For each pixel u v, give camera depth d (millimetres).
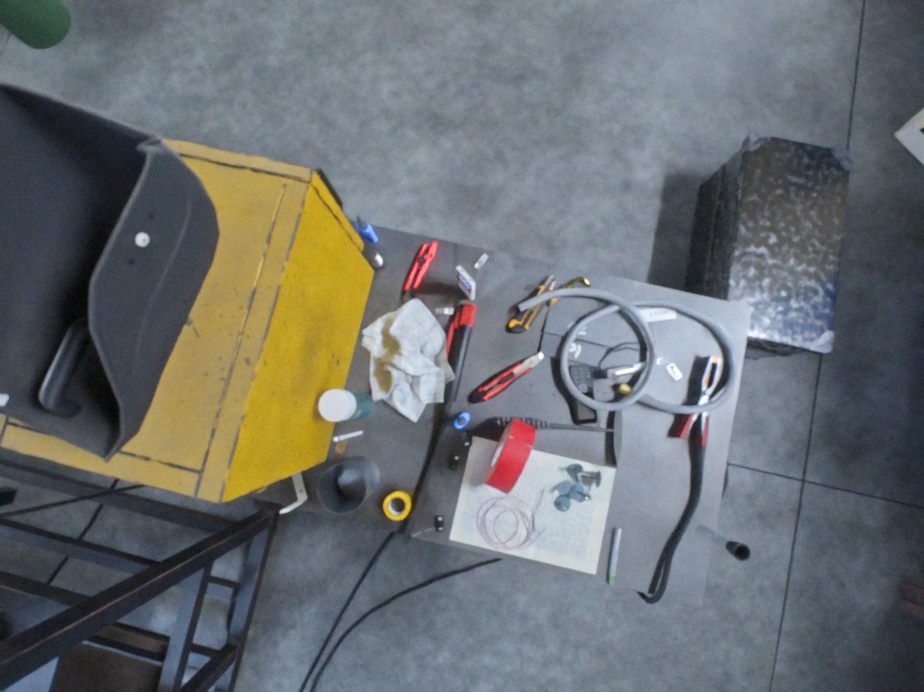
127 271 376
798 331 1428
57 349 511
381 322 932
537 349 932
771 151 1501
